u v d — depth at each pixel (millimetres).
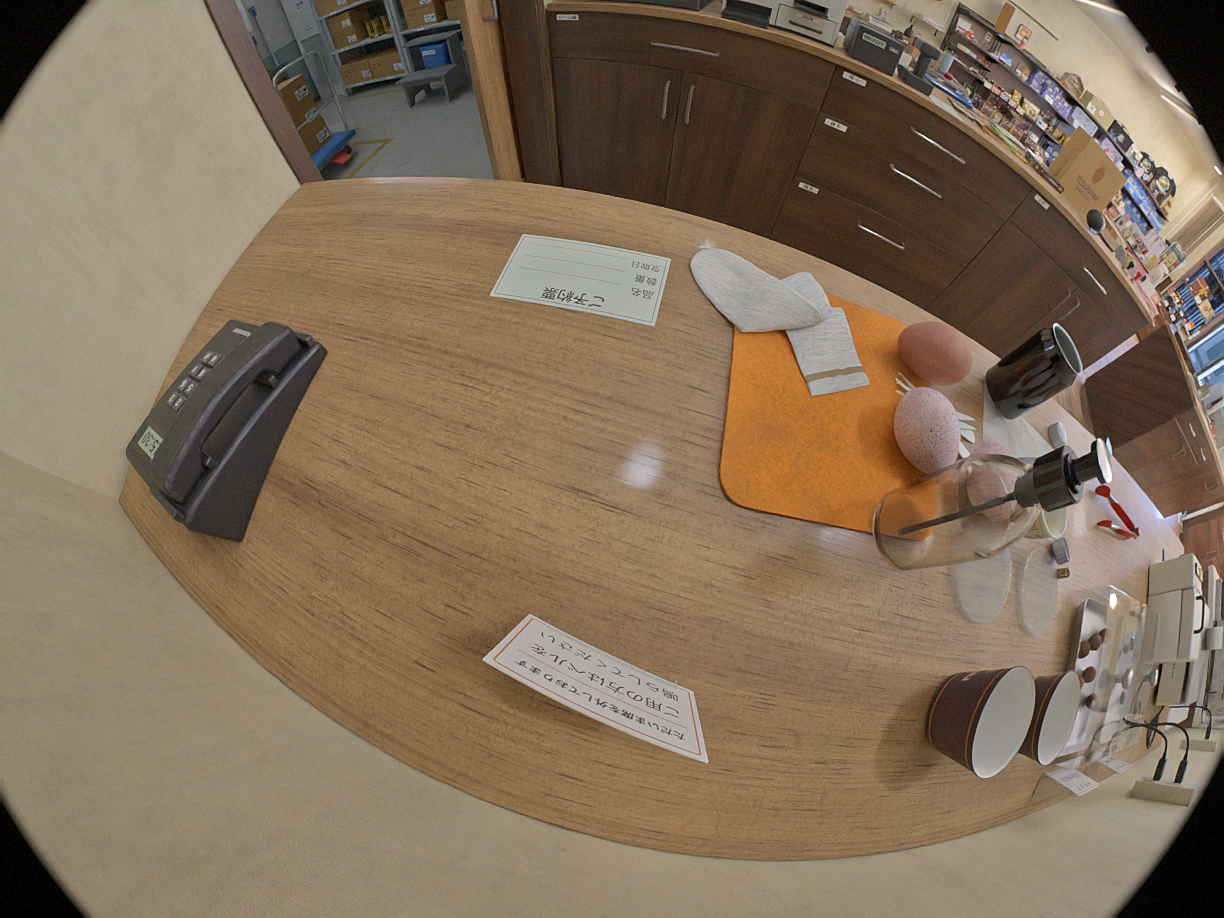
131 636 133
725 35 660
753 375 305
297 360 289
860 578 260
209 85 178
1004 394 280
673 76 846
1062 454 110
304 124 1301
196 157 235
